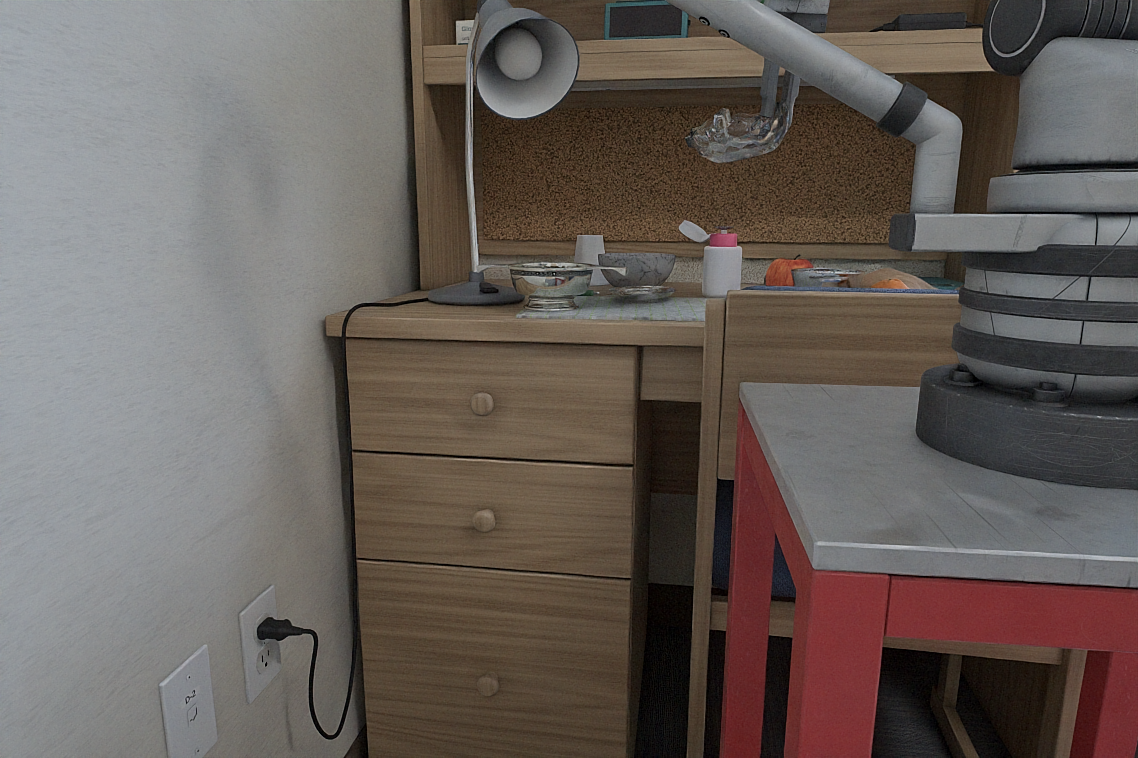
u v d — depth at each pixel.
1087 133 0.464
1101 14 0.485
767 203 1.429
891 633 0.392
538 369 0.976
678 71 1.178
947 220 0.474
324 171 0.995
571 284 0.992
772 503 0.536
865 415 0.627
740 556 0.751
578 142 1.459
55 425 0.582
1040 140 0.486
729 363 0.832
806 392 0.707
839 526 0.403
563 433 0.989
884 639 0.934
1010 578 0.376
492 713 1.098
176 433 0.722
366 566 1.078
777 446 0.542
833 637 0.394
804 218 1.425
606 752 1.083
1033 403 0.481
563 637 1.054
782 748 1.285
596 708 1.070
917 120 0.471
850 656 0.395
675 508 1.608
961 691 1.440
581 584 1.032
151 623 0.697
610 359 0.958
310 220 0.963
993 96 1.217
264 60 0.847
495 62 0.979
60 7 0.572
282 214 0.896
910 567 0.381
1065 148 0.473
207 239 0.758
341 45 1.030
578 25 1.419
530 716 1.090
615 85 1.294
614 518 1.004
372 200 1.150
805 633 0.401
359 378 1.017
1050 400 0.478
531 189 1.492
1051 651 0.898
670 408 1.506
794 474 0.484
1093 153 0.464
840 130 1.383
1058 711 0.903
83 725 0.621
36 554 0.569
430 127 1.280
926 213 0.483
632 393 0.963
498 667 1.080
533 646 1.064
